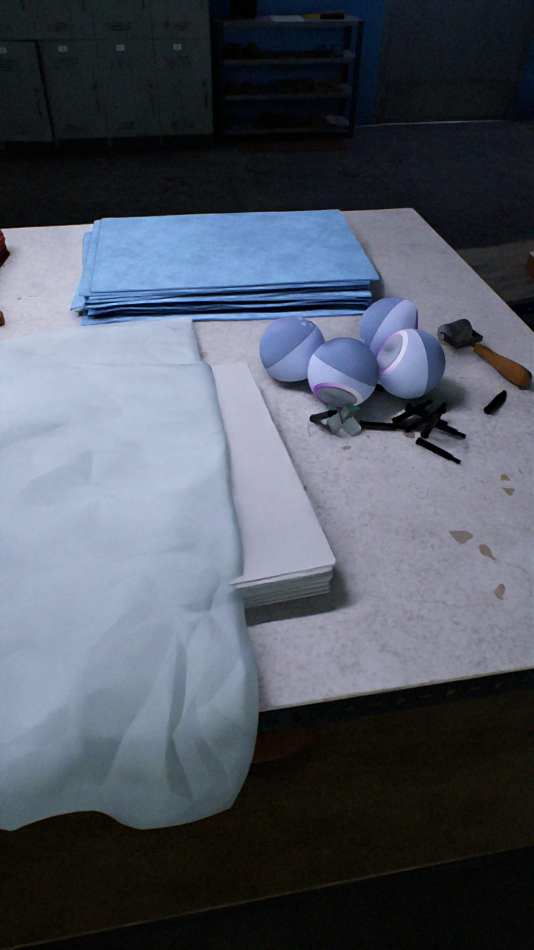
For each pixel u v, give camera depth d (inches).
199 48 164.37
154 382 34.80
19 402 32.66
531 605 26.51
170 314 44.11
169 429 32.08
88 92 166.44
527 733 45.47
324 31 182.37
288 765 43.57
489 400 37.48
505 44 192.57
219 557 25.72
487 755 44.25
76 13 155.37
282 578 25.52
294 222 52.24
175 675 22.20
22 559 25.24
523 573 27.78
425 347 34.98
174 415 32.99
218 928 43.22
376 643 25.05
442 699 24.93
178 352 40.25
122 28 158.86
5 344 39.90
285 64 186.02
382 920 43.68
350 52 182.74
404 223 58.19
